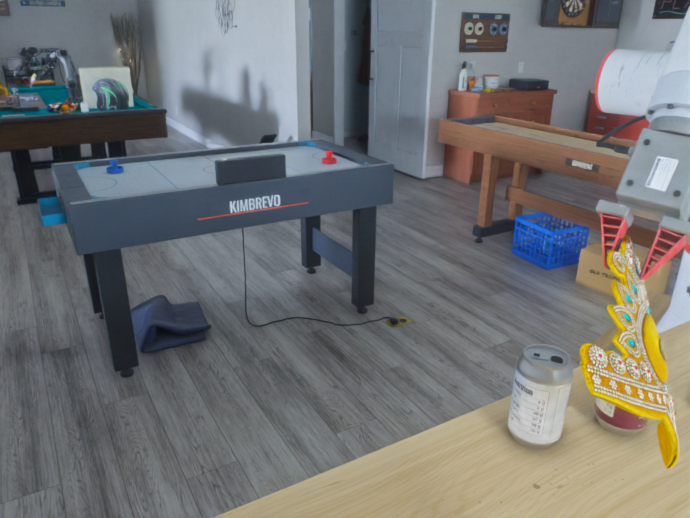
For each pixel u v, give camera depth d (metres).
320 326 2.838
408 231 4.186
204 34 6.366
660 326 1.220
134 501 1.773
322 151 3.046
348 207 2.620
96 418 2.148
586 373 0.424
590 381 0.420
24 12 8.227
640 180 0.536
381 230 4.199
